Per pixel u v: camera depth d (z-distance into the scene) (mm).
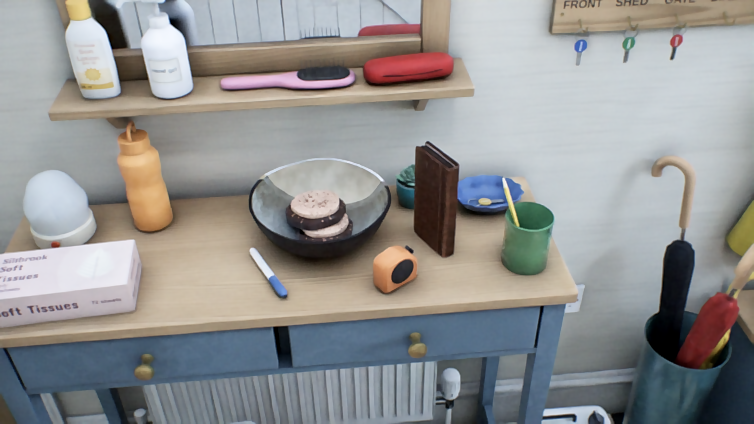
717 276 1734
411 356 1198
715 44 1353
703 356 1547
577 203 1555
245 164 1416
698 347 1523
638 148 1482
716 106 1438
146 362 1177
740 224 1602
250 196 1268
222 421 1714
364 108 1365
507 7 1270
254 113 1350
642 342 1683
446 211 1197
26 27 1211
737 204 1600
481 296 1180
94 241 1313
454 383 1737
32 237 1325
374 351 1234
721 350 1628
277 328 1321
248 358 1215
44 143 1346
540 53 1330
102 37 1147
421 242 1295
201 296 1190
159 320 1147
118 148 1368
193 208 1390
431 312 1178
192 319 1148
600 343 1843
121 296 1140
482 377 1801
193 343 1181
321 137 1395
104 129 1340
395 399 1733
